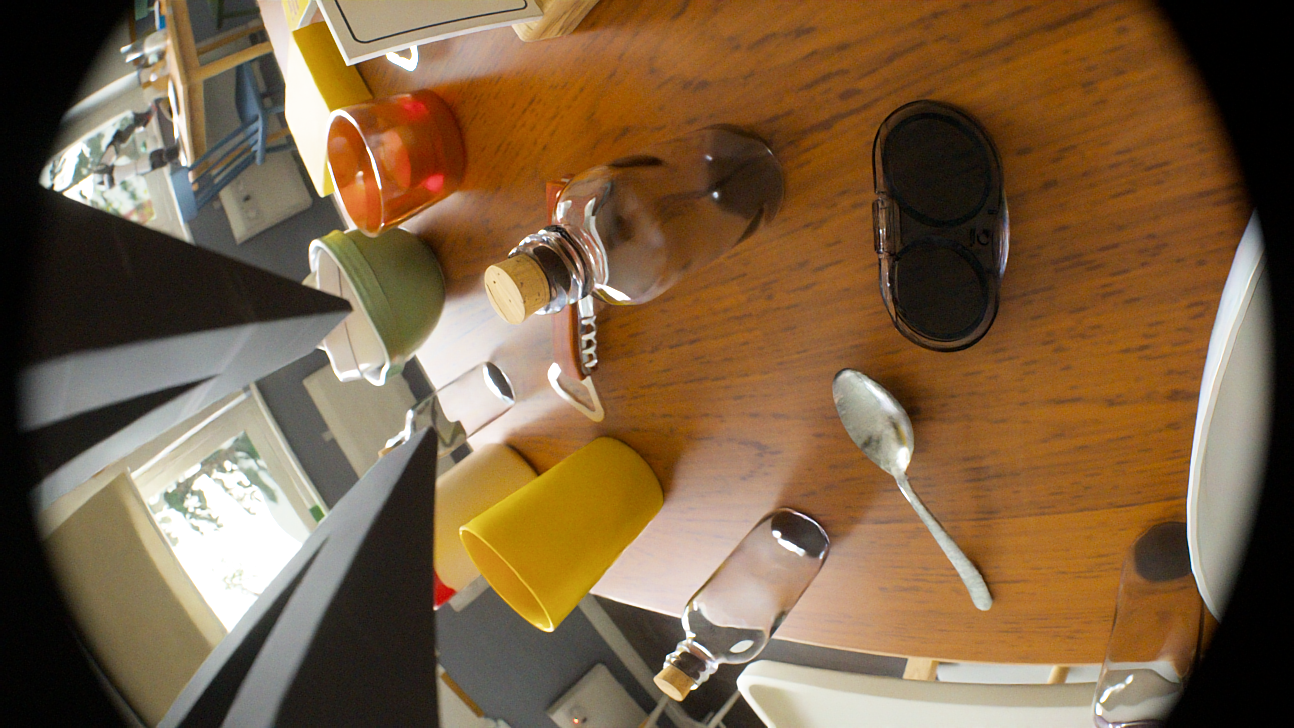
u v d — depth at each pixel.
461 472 0.416
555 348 0.299
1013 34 0.104
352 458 2.162
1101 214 0.112
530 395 0.378
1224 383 0.080
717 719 2.197
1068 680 0.392
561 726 2.465
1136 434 0.128
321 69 0.311
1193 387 0.106
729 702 2.245
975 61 0.117
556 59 0.214
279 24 0.394
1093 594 0.159
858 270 0.178
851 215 0.170
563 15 0.180
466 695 2.290
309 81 0.314
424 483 0.056
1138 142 0.093
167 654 1.454
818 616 0.290
